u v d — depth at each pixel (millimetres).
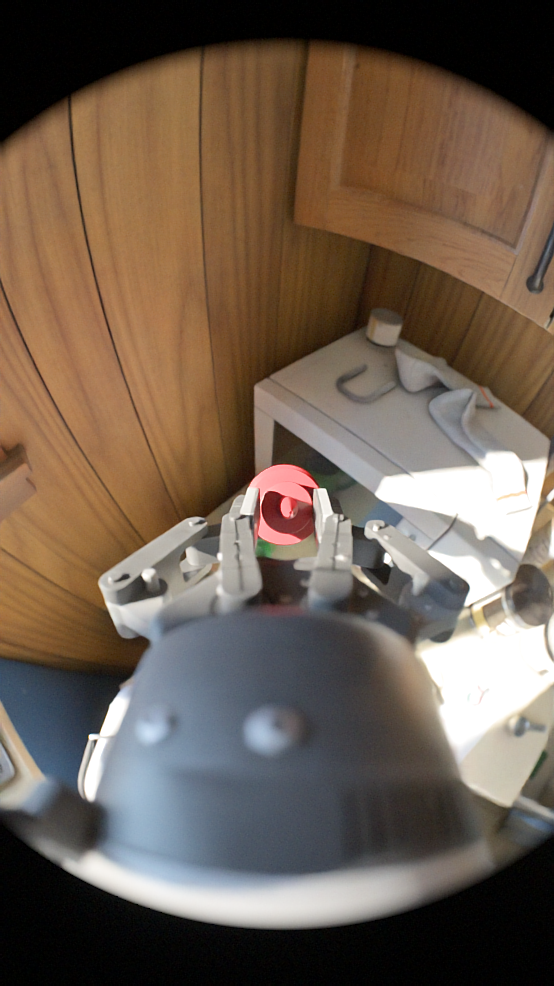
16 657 453
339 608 82
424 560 109
